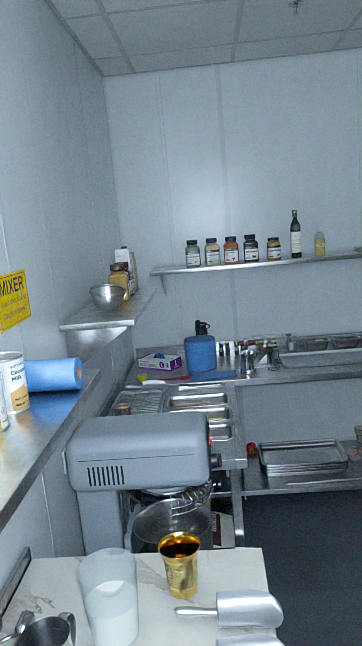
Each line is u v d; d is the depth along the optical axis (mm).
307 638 2180
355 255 3023
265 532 2924
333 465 3083
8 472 752
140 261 3377
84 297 2283
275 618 1117
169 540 1250
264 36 2696
